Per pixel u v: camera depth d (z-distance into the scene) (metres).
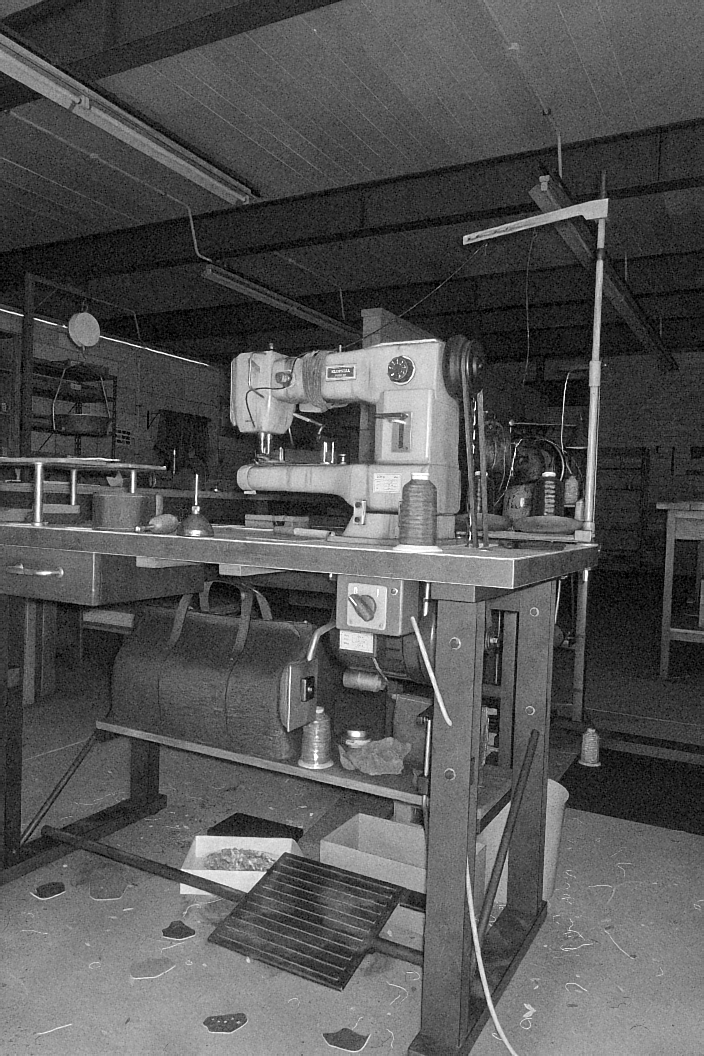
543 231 6.050
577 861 1.821
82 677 3.474
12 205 5.880
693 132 4.309
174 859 1.762
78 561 1.400
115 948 1.408
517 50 3.618
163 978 1.325
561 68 3.804
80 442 6.580
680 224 5.795
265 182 5.292
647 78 3.865
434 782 1.128
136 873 1.690
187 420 7.568
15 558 1.483
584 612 2.817
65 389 5.917
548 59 3.733
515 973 1.374
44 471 6.313
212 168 4.243
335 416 10.417
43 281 3.189
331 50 3.718
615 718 3.093
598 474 10.976
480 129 4.448
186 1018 1.225
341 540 1.262
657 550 10.609
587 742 2.502
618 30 3.486
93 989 1.289
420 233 6.184
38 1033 1.179
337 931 1.324
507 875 1.607
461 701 1.106
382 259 6.876
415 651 1.350
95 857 1.758
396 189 5.193
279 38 3.634
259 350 11.247
